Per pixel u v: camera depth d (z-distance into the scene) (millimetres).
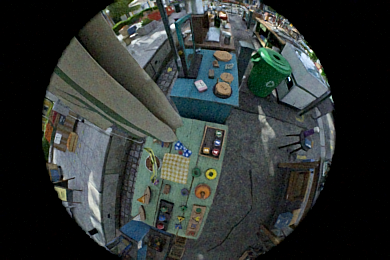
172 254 599
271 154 1145
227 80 604
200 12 574
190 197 596
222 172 1199
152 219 559
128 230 506
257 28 1728
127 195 1237
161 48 1602
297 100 984
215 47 880
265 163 1127
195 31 762
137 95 161
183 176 648
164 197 614
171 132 311
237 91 577
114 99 121
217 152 624
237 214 965
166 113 231
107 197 940
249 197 1021
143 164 709
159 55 1634
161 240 567
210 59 700
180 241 709
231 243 772
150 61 1469
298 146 1063
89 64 53
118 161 1224
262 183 1047
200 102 641
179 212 565
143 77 117
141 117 188
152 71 1610
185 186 625
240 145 1267
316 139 967
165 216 557
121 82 126
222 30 1027
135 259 285
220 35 962
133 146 1478
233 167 1195
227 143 1303
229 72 634
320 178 279
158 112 221
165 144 718
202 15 582
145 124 221
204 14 599
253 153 1203
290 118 1232
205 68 671
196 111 790
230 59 675
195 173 645
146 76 116
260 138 1246
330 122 884
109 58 76
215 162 649
